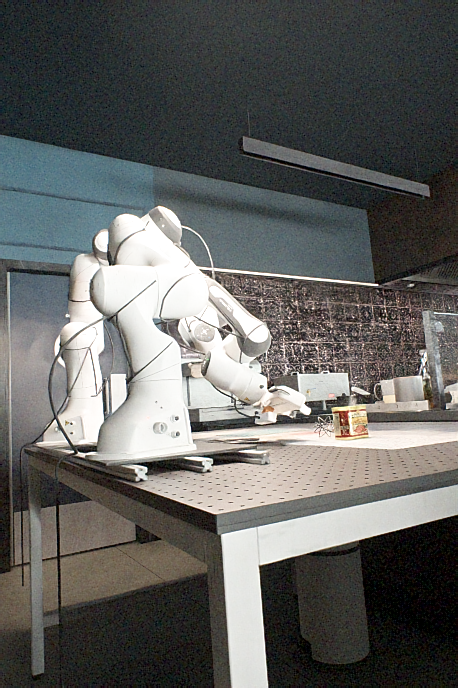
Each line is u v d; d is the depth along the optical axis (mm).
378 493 574
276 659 1851
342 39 2879
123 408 933
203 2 2548
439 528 1902
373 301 5339
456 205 4533
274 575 2768
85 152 3895
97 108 3359
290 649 1919
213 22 2685
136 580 2848
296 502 518
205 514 491
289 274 4783
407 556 2033
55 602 2593
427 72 3228
